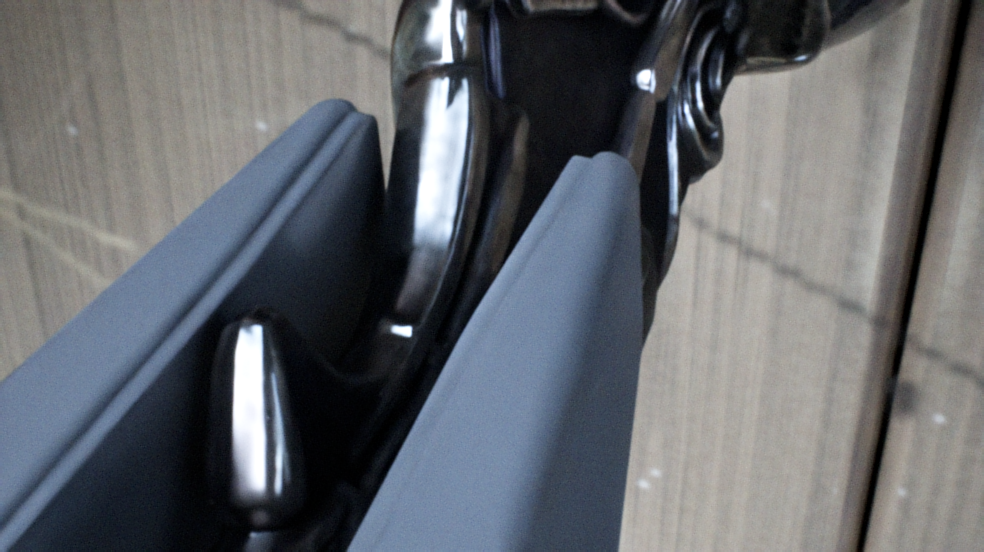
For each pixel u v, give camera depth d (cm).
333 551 9.5
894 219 20.7
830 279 21.5
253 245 10.0
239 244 9.9
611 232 9.9
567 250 9.7
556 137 11.5
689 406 23.5
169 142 24.0
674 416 23.7
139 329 9.5
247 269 9.8
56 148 24.8
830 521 23.9
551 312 9.4
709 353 22.9
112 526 9.3
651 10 12.5
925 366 21.8
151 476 9.5
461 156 10.6
